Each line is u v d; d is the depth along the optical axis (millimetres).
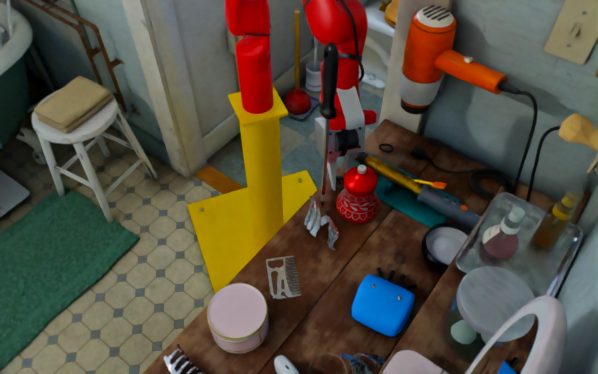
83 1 1800
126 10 1617
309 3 844
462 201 1033
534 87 931
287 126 2401
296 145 2319
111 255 1928
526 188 1054
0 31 2056
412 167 1093
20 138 2104
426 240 934
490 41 928
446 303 670
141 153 2053
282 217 1863
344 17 824
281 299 893
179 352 832
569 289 602
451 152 1121
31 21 2186
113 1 1671
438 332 644
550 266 701
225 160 2261
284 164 2244
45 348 1708
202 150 2168
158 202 2108
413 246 963
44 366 1669
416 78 959
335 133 946
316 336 849
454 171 1068
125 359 1683
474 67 867
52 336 1735
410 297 819
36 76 2635
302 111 2434
